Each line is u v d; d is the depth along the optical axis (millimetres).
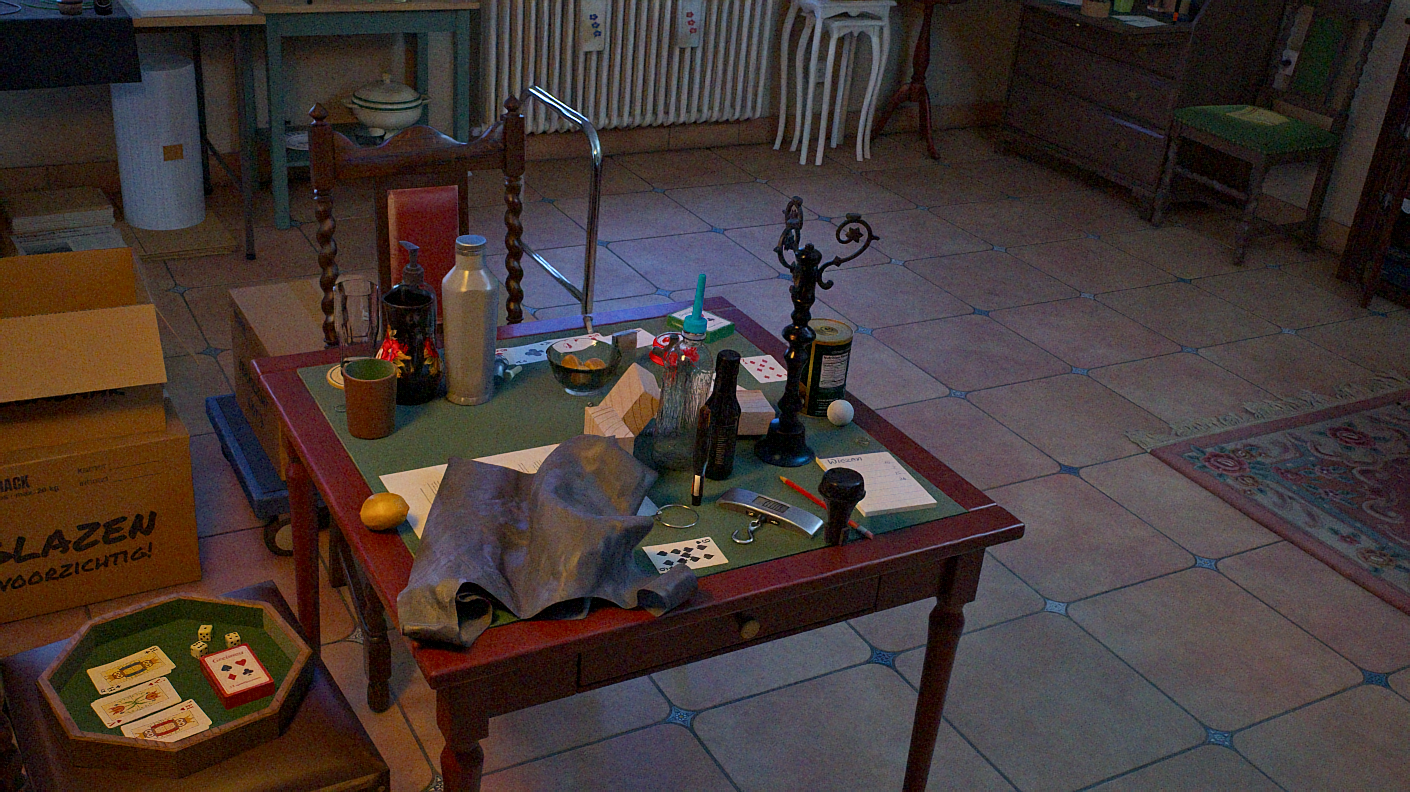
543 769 2367
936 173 5715
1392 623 2989
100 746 1607
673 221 4918
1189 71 5128
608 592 1551
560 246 4604
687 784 2363
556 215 4873
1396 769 2554
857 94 6036
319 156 2399
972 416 3721
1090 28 5480
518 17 4976
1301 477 3528
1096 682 2715
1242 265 5004
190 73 4246
